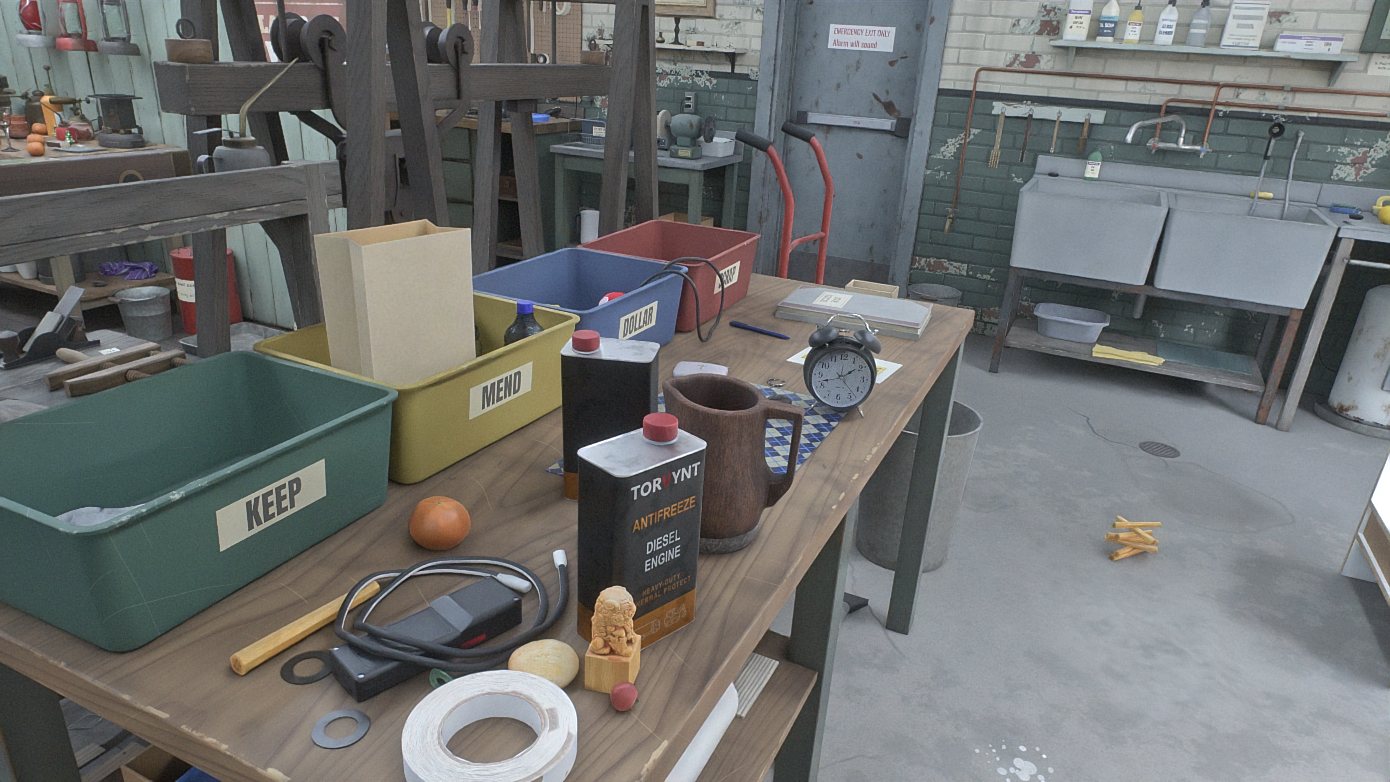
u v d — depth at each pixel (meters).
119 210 1.065
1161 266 3.739
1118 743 1.959
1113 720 2.027
